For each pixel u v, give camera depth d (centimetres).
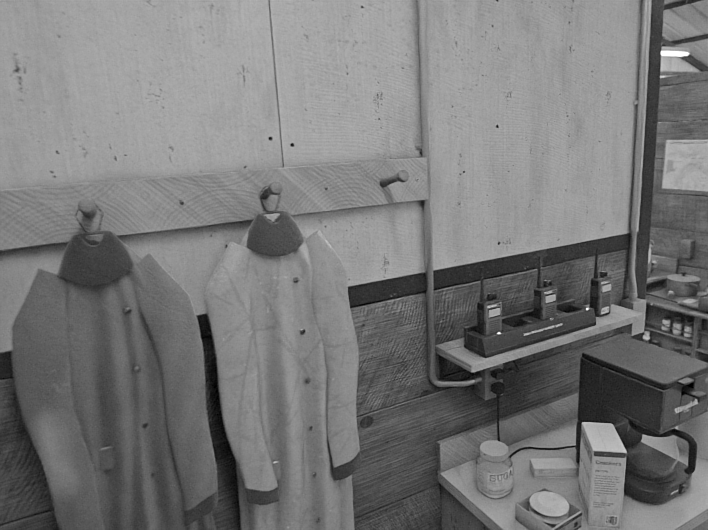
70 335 85.3
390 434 130.7
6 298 87.9
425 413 134.7
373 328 122.8
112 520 94.2
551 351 152.7
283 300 100.9
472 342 125.5
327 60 106.3
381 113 113.9
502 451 126.8
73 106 87.4
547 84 134.0
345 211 114.2
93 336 87.4
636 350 130.1
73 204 88.2
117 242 87.3
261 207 103.3
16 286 88.2
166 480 96.7
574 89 138.6
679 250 321.2
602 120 145.5
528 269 143.8
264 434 104.6
